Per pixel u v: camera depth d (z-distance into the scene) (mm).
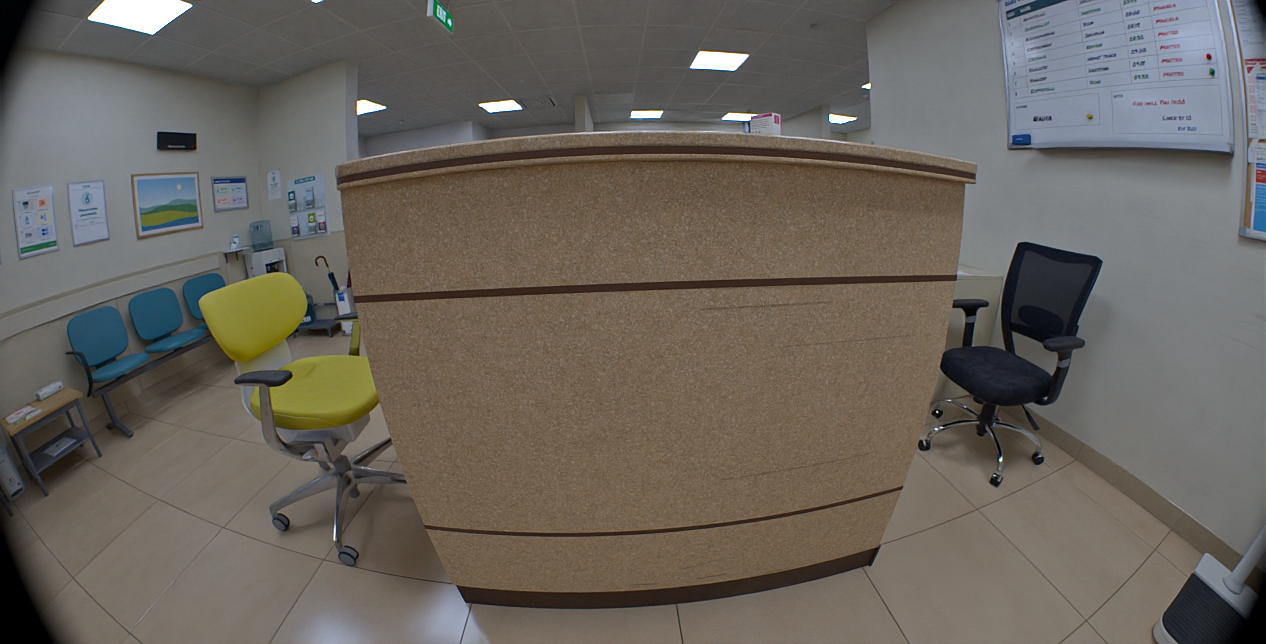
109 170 1115
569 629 819
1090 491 888
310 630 636
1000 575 745
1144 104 654
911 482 1262
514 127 7158
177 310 1803
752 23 2832
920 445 1442
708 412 723
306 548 914
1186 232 584
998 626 593
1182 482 521
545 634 798
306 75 2608
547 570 824
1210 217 469
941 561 876
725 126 7510
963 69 1657
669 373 695
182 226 1905
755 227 635
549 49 3387
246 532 883
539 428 708
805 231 642
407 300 624
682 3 2532
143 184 1451
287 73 2486
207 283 2154
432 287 623
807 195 625
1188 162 525
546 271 631
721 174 608
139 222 1458
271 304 1049
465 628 783
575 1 2444
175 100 1602
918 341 722
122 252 1324
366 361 1281
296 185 2880
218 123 2148
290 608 677
